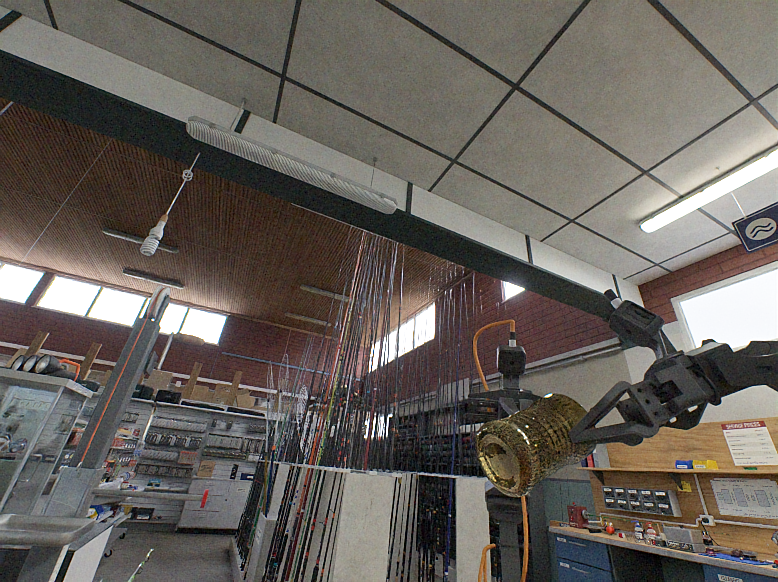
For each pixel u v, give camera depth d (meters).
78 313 7.861
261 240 6.168
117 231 6.225
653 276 3.379
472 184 2.519
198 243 6.418
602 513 3.201
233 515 5.858
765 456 2.342
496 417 0.551
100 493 0.566
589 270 3.229
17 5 1.672
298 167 1.979
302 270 7.031
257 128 2.109
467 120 2.069
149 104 1.836
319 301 8.295
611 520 3.130
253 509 4.153
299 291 7.903
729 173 2.202
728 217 2.585
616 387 0.334
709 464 2.514
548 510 3.753
